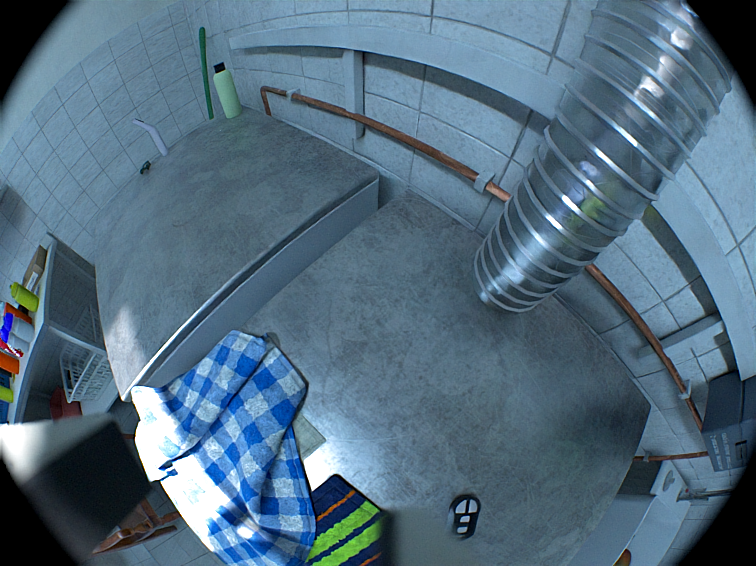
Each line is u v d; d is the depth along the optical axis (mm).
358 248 321
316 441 215
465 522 160
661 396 219
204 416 190
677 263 142
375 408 234
